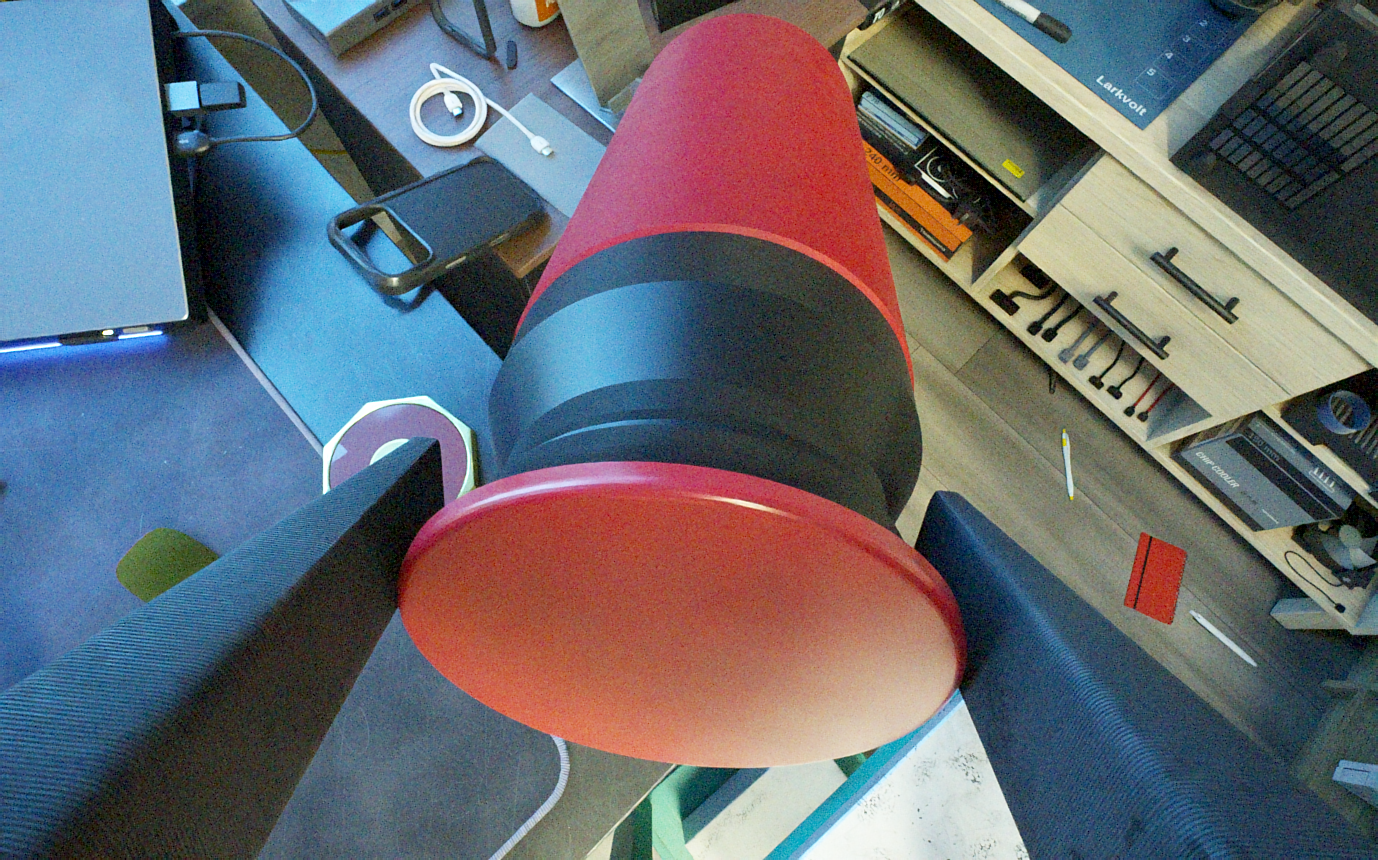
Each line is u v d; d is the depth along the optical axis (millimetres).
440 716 391
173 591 56
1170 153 774
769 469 68
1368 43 574
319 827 371
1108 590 1181
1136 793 51
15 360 441
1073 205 898
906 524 1198
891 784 397
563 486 61
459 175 522
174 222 420
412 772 381
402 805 376
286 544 65
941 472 1230
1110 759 54
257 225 484
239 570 60
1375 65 580
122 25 415
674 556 65
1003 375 1296
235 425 436
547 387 87
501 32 599
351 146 792
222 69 523
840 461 79
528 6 578
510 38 597
